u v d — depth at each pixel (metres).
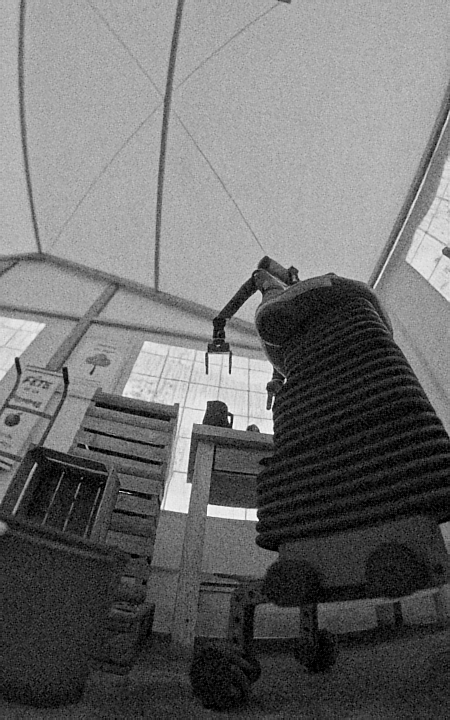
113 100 1.870
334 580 0.405
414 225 1.641
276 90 1.512
